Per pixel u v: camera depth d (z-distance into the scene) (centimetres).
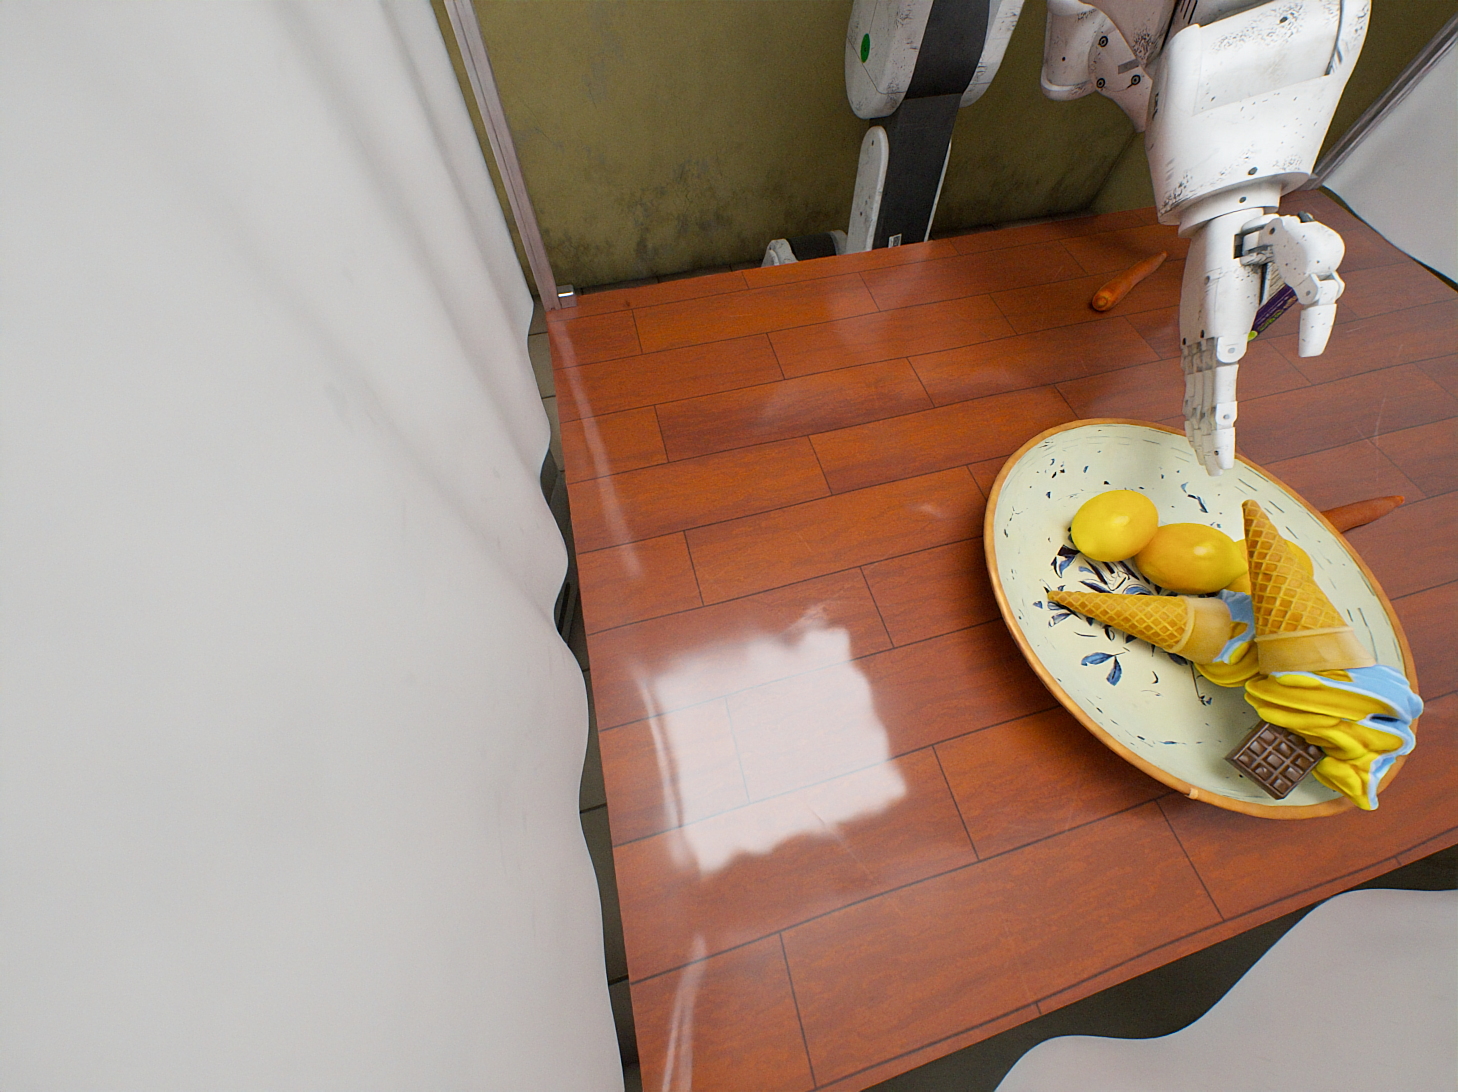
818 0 136.7
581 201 162.5
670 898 34.4
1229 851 36.5
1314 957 31.5
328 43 21.4
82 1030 7.1
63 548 7.5
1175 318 62.9
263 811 10.8
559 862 28.8
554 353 57.6
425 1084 13.3
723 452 51.7
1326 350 60.9
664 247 182.6
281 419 11.6
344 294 18.0
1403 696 29.1
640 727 39.4
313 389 13.2
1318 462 53.0
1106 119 187.0
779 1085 30.3
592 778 112.1
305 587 11.9
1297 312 64.0
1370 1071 24.3
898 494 49.9
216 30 13.1
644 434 52.6
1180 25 37.6
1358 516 47.5
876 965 33.0
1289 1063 26.6
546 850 27.5
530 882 23.9
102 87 9.5
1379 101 68.6
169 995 8.2
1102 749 39.4
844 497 49.6
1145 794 38.1
